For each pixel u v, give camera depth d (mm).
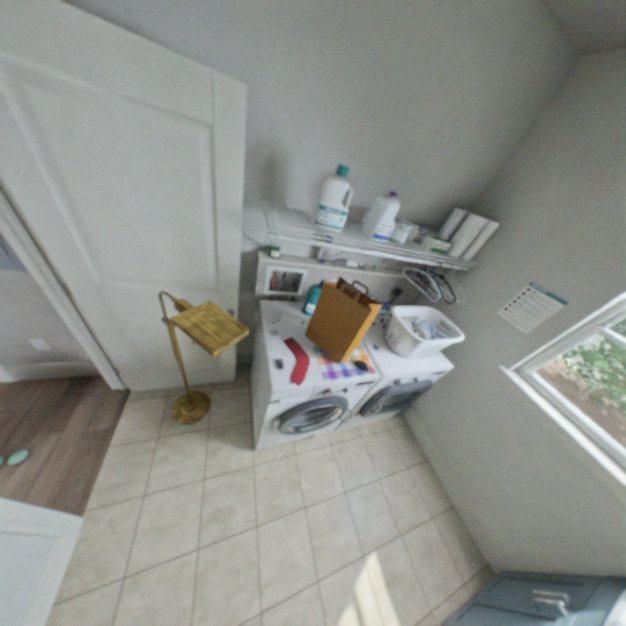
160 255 1026
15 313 1213
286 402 1074
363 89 975
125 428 1488
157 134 746
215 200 933
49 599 926
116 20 686
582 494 1104
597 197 1073
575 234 1140
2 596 746
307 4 770
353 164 1180
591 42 1041
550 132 1236
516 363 1368
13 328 1268
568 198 1166
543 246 1257
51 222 826
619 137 1014
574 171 1147
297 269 1440
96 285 1035
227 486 1410
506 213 1430
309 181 1176
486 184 1518
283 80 883
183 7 704
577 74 1142
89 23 568
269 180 1118
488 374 1515
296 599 1142
